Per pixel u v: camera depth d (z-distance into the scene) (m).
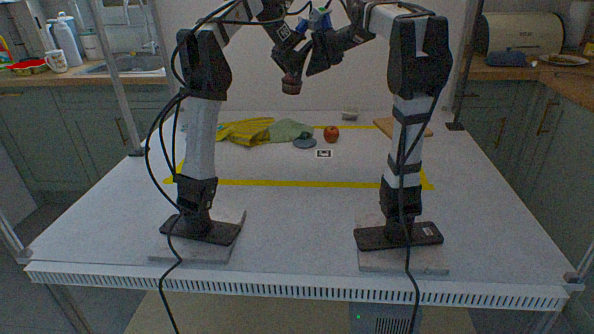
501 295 0.662
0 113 1.947
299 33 0.905
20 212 2.188
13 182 2.135
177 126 1.465
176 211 0.937
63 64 1.827
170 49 1.479
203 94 0.699
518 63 1.537
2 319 1.549
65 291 0.909
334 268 0.735
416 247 0.755
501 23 1.711
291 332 1.194
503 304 0.681
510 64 1.531
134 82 1.707
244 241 0.821
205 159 0.756
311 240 0.814
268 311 1.272
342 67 1.447
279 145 1.263
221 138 1.315
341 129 1.363
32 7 2.029
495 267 0.717
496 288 0.674
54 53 1.775
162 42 1.447
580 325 1.333
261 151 1.227
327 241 0.809
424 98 0.599
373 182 1.020
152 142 1.335
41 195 2.325
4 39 2.053
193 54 0.705
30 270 0.771
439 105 1.493
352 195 0.967
